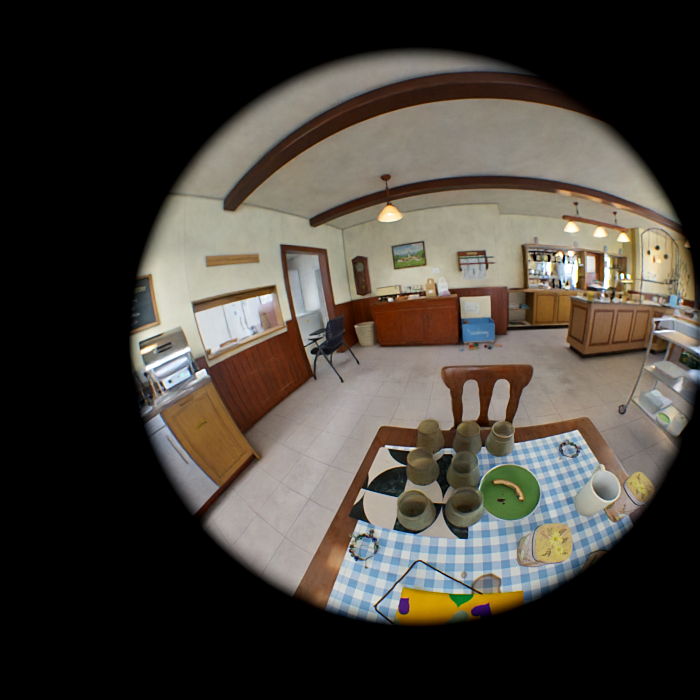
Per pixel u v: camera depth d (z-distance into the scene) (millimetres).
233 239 1169
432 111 691
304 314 4170
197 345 887
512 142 958
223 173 578
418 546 206
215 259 999
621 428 775
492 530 215
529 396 1580
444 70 308
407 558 181
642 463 420
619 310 1558
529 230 3128
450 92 445
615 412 949
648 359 1344
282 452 1125
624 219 1699
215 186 642
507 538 187
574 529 142
